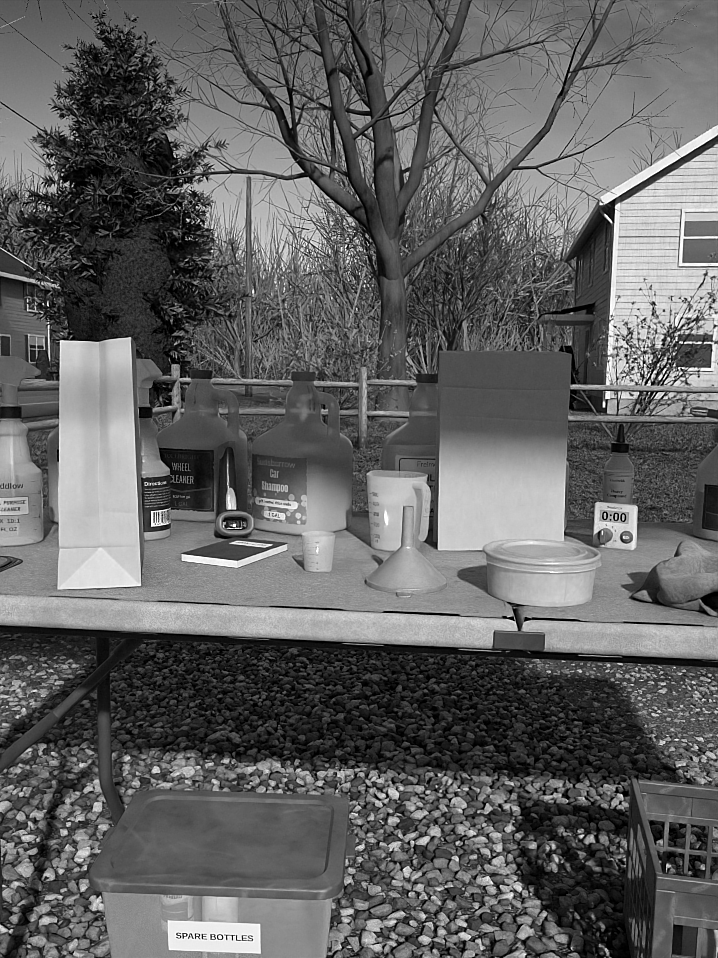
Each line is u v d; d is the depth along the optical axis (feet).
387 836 6.476
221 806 5.368
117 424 3.650
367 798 6.981
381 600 3.610
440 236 61.423
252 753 7.800
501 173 63.847
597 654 3.378
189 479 5.342
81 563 3.724
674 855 6.255
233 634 3.502
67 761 7.543
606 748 8.018
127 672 9.861
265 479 5.043
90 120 65.458
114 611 3.534
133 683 9.484
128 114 67.344
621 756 7.822
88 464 3.670
